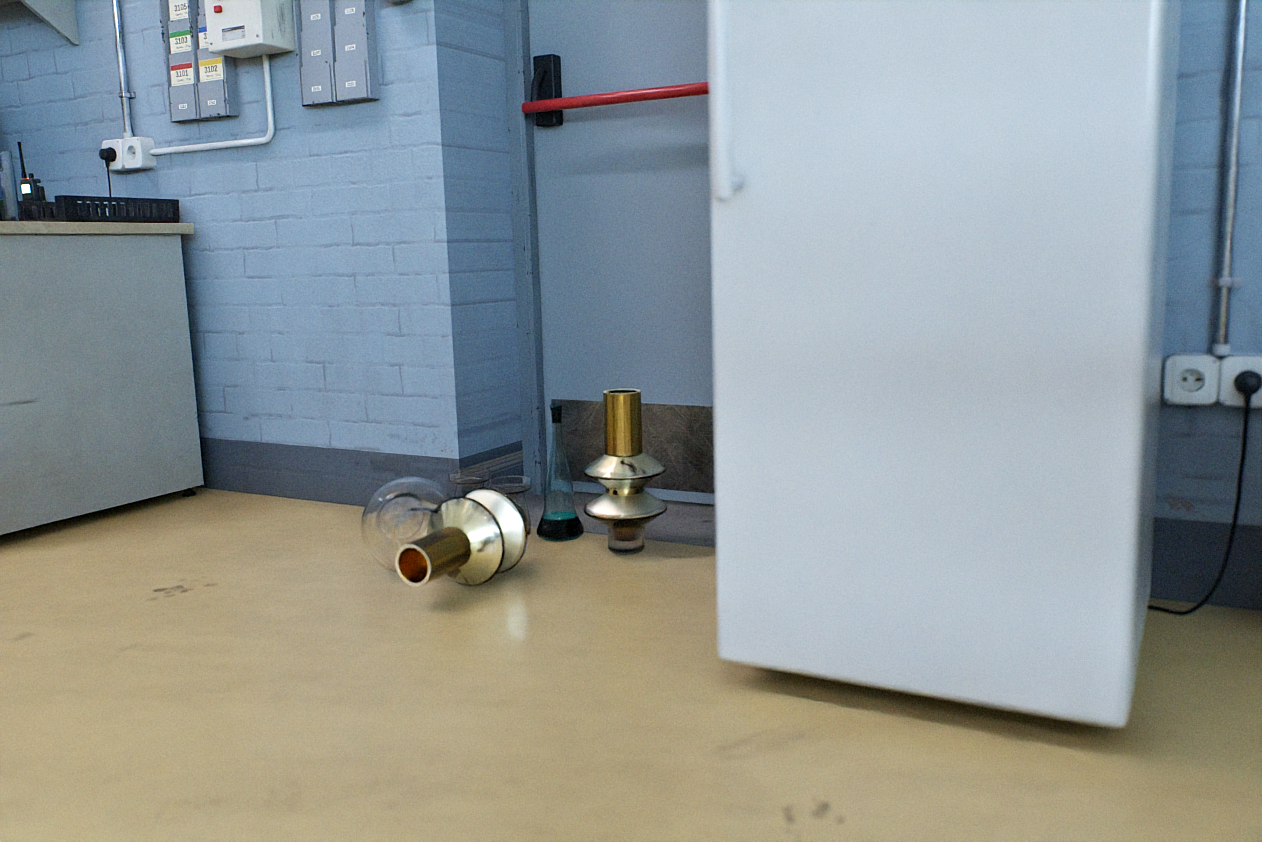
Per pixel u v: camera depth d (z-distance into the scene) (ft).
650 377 8.758
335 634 6.017
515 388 9.190
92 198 8.631
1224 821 3.834
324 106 8.637
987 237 4.230
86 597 6.825
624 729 4.714
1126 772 4.206
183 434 9.517
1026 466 4.294
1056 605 4.321
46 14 9.629
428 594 6.685
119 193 9.987
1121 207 3.986
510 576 7.010
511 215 9.006
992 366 4.297
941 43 4.200
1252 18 5.556
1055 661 4.358
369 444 8.970
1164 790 4.061
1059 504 4.256
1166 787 4.083
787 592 4.885
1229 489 5.944
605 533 7.976
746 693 5.058
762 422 4.814
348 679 5.366
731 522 4.967
